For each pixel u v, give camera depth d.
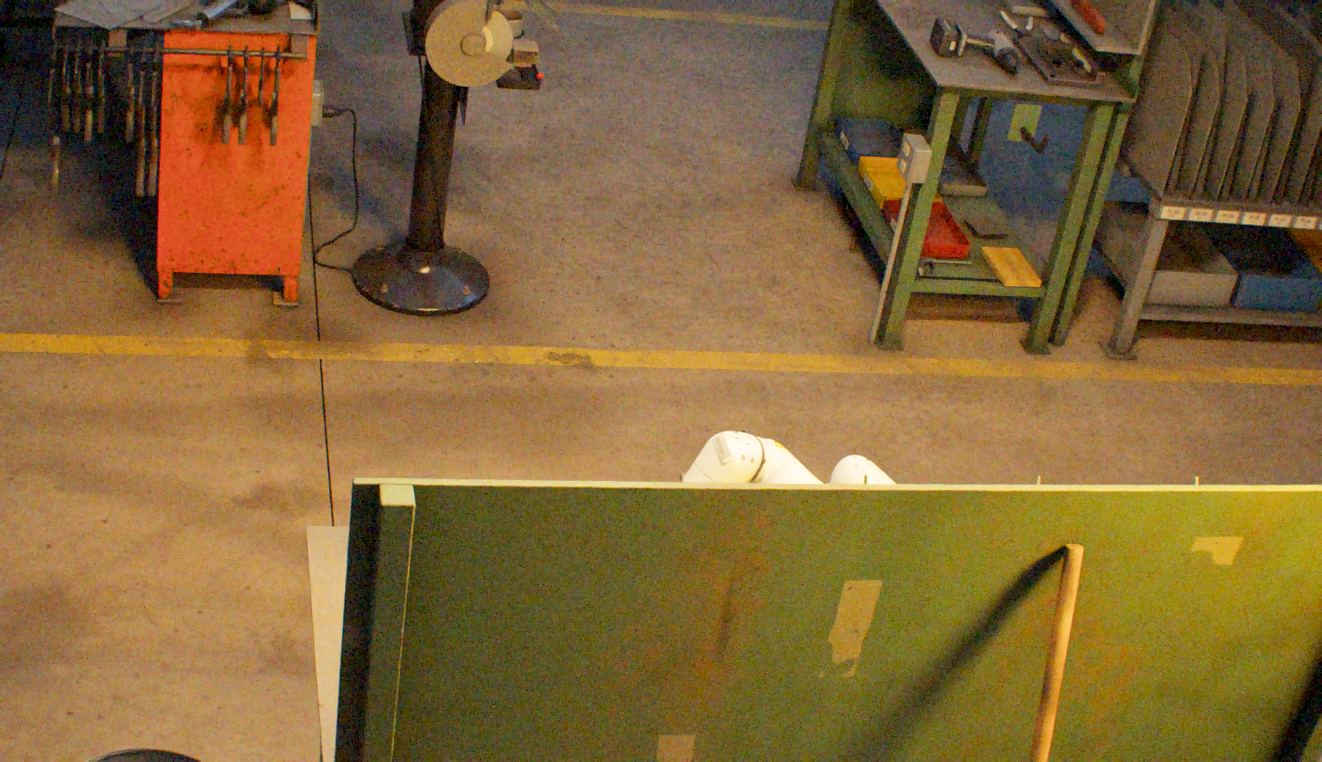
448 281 5.532
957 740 2.661
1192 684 2.692
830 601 2.466
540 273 5.761
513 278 5.713
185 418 4.878
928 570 2.467
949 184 6.173
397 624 2.308
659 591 2.405
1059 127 7.300
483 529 2.301
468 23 4.673
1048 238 6.472
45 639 4.101
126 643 4.136
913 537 2.431
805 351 5.606
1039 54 5.426
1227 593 2.600
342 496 4.706
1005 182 6.795
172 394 4.958
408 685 2.420
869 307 5.881
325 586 3.023
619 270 5.845
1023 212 6.612
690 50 7.370
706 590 2.418
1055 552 2.492
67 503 4.512
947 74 5.240
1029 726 2.674
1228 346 6.028
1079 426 5.482
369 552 2.291
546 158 6.409
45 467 4.614
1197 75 5.351
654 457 5.044
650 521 2.339
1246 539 2.548
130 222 5.671
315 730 4.009
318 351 5.231
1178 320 5.847
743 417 5.265
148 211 5.741
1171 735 2.747
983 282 5.668
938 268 5.690
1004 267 5.720
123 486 4.602
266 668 4.146
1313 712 2.751
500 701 2.463
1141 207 6.186
